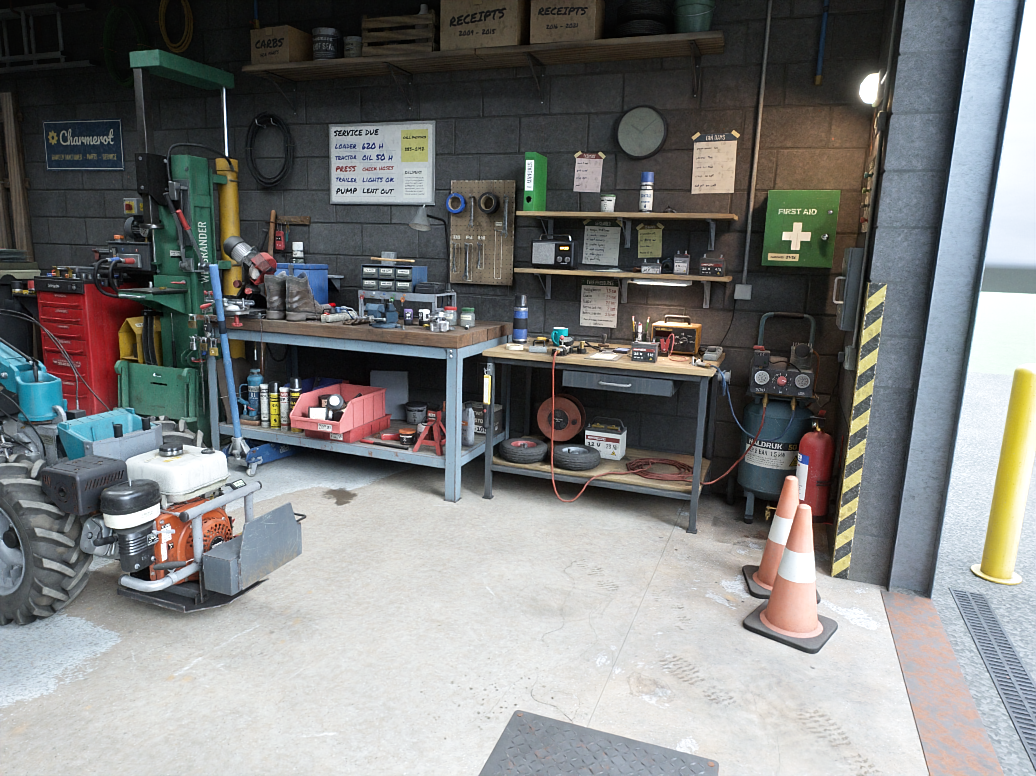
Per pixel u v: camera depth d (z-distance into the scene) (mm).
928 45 2456
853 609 2619
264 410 4043
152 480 2243
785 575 2406
